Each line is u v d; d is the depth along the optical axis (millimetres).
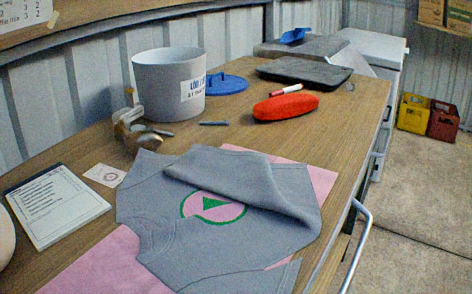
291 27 1933
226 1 1196
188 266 384
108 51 842
